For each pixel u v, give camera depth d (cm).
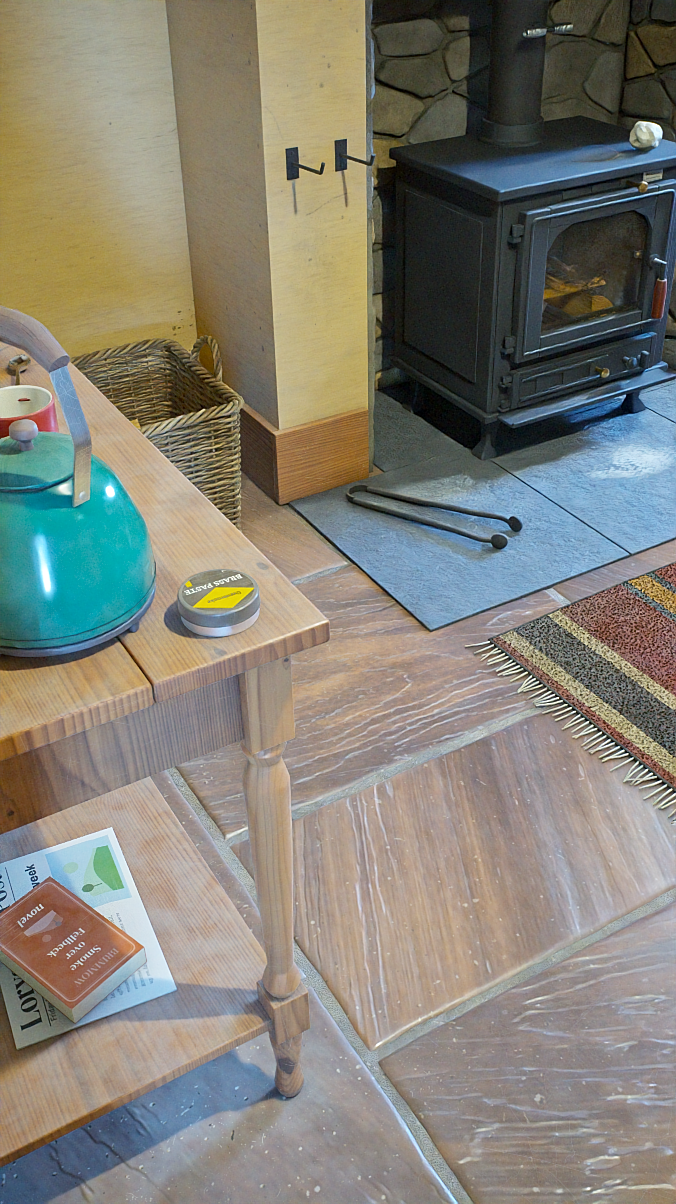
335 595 236.6
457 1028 153.6
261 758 112.3
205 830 184.0
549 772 193.1
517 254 251.8
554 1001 156.7
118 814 163.2
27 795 101.0
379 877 175.3
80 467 92.1
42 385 145.1
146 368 265.0
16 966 138.9
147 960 142.0
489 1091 146.2
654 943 164.3
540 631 223.9
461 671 215.5
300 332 248.4
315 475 266.9
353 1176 137.7
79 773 102.8
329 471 268.4
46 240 253.7
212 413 232.3
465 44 277.1
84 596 95.8
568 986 158.7
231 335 265.1
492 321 258.6
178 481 124.2
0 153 240.1
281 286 240.6
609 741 198.4
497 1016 155.0
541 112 298.0
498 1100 145.2
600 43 298.4
